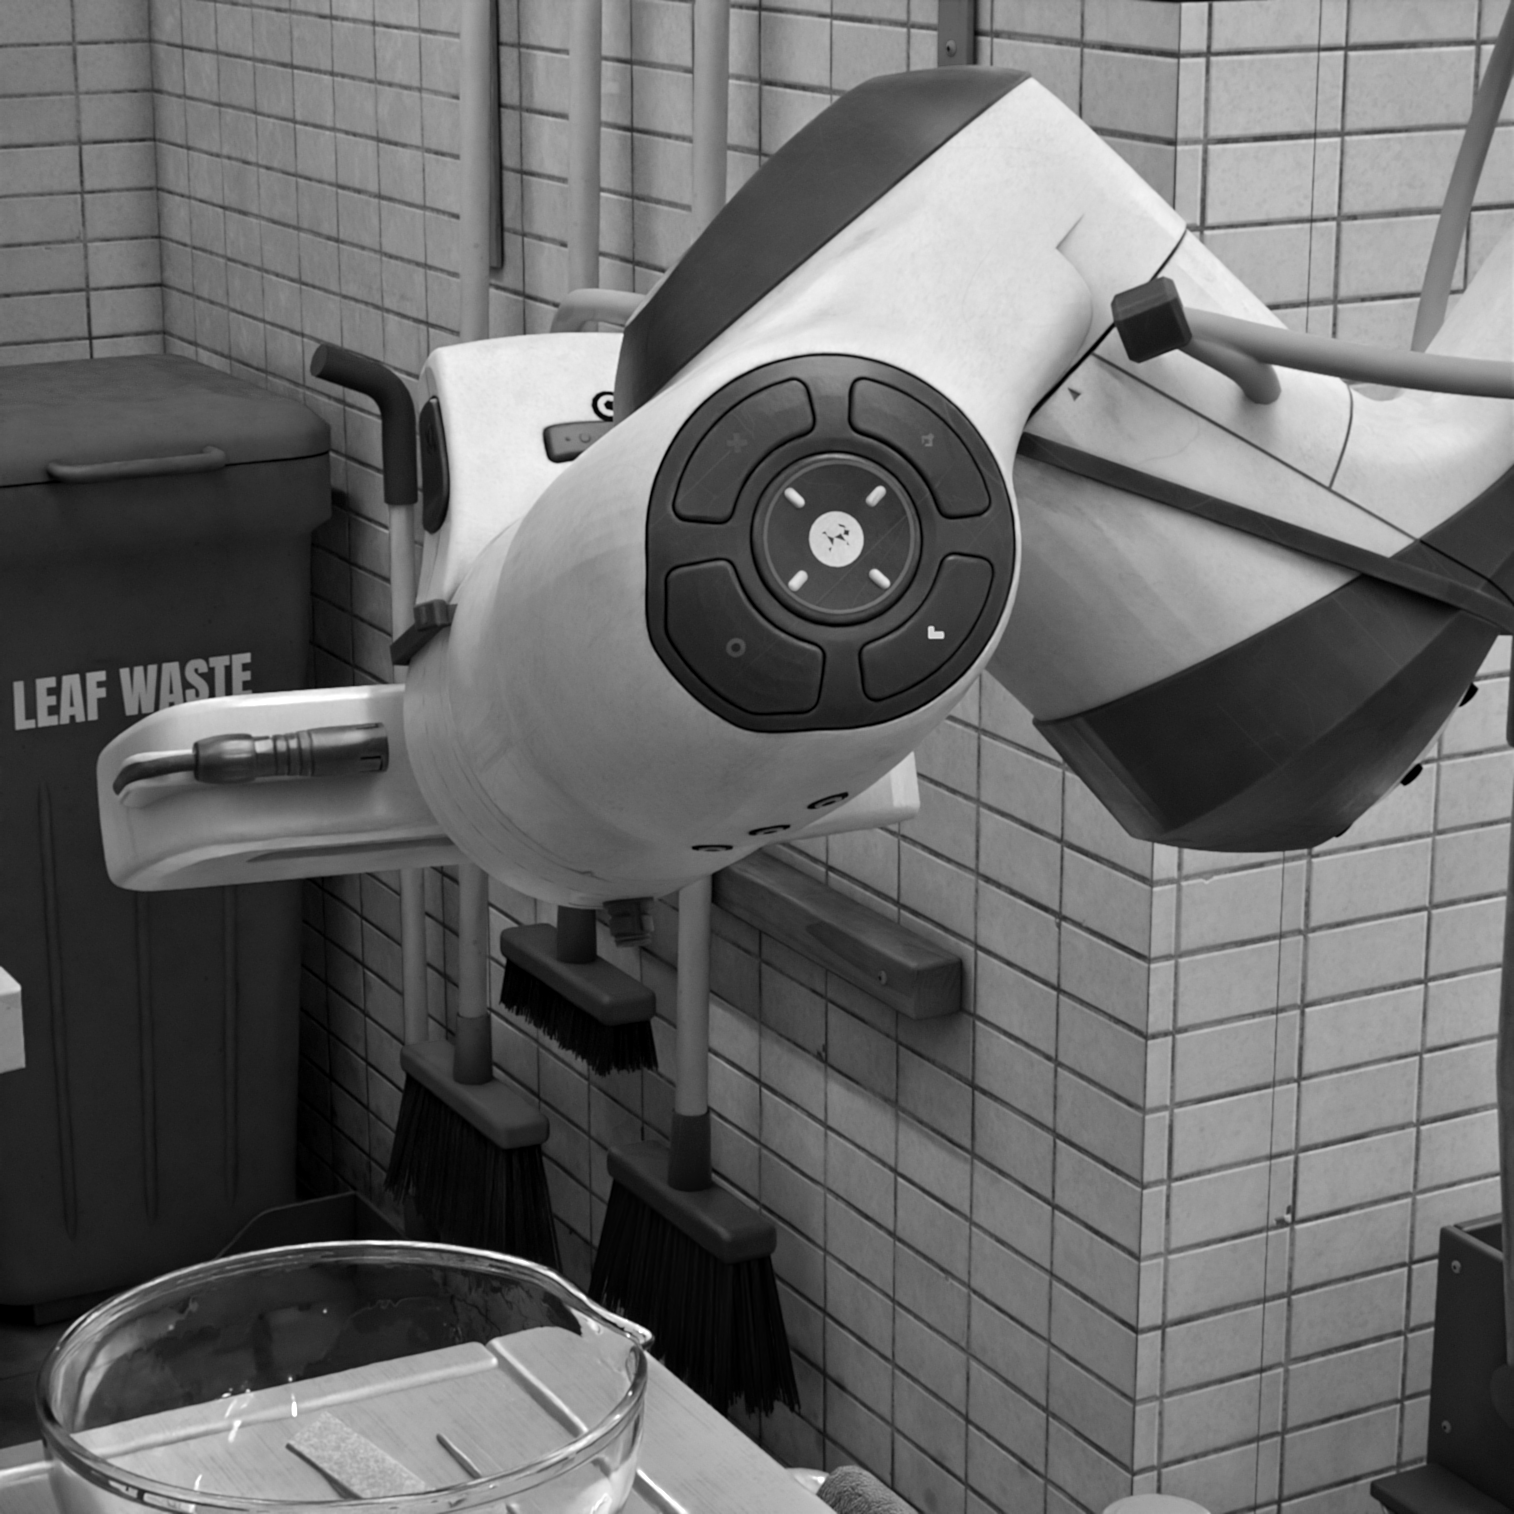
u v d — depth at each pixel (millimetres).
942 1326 2408
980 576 626
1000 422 642
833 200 677
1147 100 1999
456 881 3087
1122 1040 2156
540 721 672
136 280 3567
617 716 641
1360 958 2200
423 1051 3011
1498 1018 2048
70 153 3501
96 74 3494
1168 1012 2134
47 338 3536
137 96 3520
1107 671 695
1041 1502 2320
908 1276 2442
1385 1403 2308
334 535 3239
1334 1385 2281
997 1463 2366
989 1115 2313
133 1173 3221
